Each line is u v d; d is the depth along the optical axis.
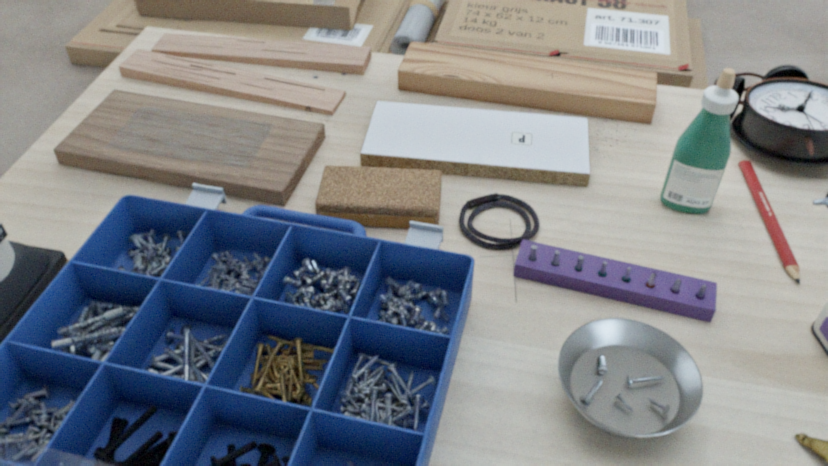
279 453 0.545
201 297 0.610
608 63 2.106
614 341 0.605
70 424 0.518
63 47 2.526
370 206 0.709
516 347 0.621
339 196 0.718
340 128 0.843
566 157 0.777
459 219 0.727
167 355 0.598
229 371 0.571
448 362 0.552
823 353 0.618
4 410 0.569
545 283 0.672
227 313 0.616
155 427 0.561
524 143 0.794
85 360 0.550
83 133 0.801
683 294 0.643
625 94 0.845
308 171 0.788
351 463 0.531
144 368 0.599
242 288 0.650
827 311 0.610
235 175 0.751
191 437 0.524
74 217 0.734
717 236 0.718
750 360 0.612
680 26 2.261
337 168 0.749
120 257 0.688
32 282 0.648
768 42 2.568
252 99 0.881
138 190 0.764
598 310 0.650
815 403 0.583
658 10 2.333
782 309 0.652
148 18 2.509
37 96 2.311
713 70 2.436
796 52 2.520
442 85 0.881
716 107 0.658
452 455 0.549
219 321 0.627
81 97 0.886
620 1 2.376
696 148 0.691
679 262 0.693
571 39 2.201
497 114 0.833
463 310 0.598
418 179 0.737
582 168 0.764
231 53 0.942
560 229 0.725
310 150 0.788
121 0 2.636
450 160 0.773
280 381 0.569
